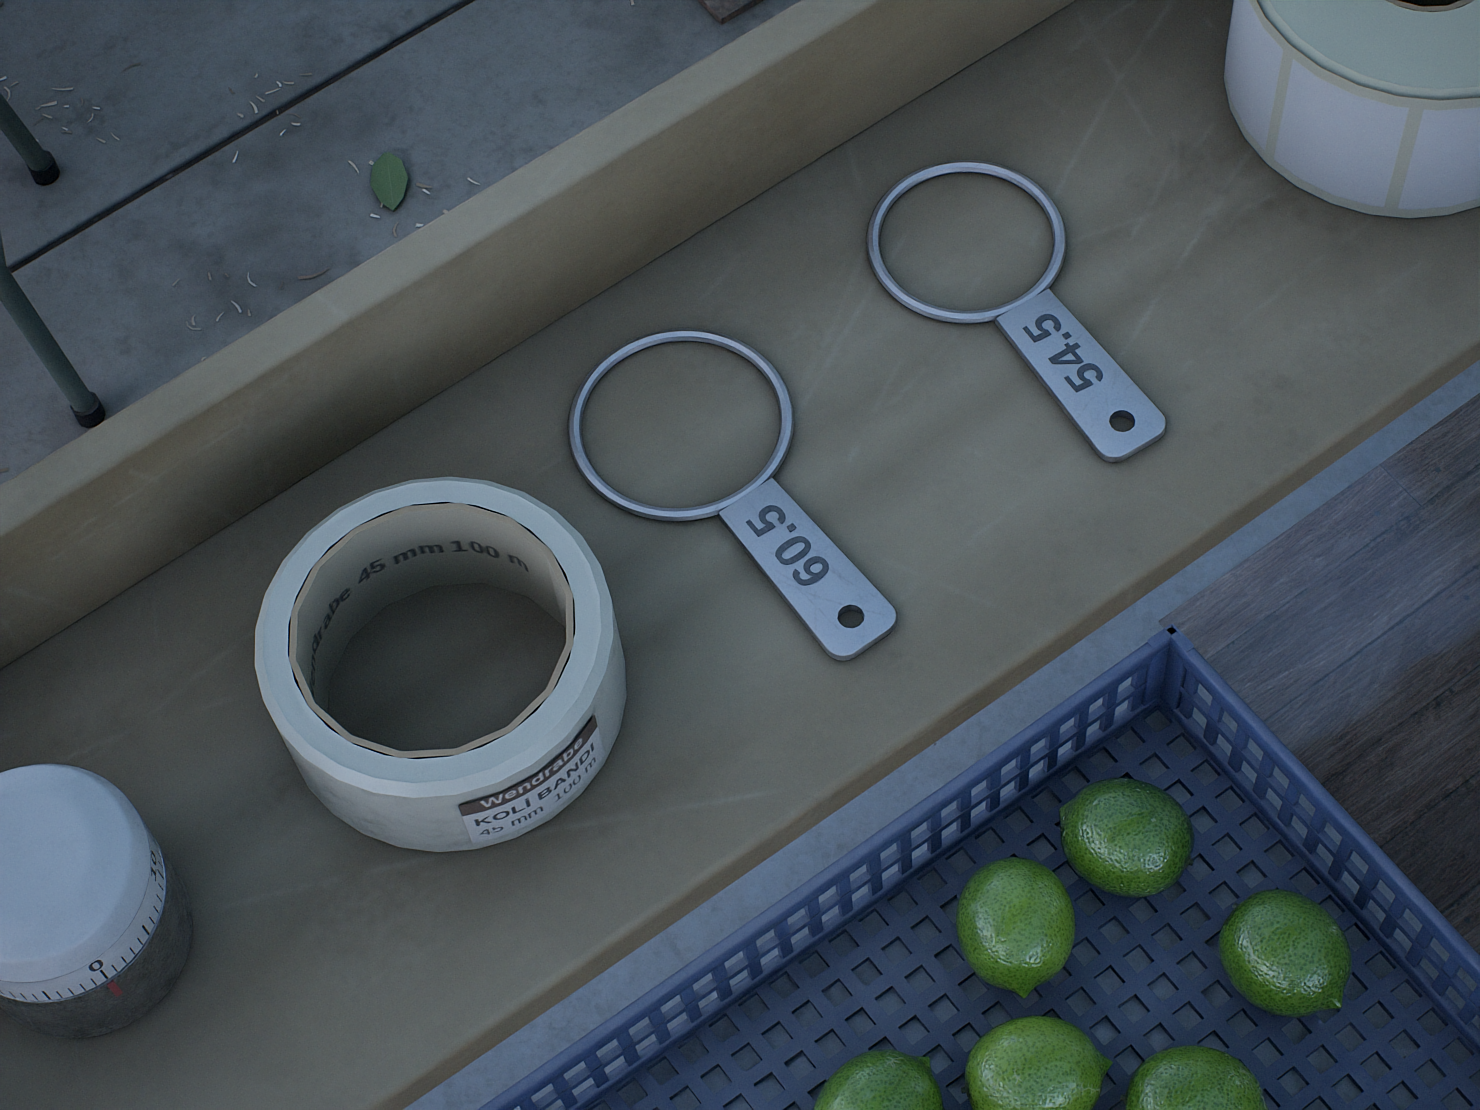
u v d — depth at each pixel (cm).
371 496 74.6
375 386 78.9
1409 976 125.5
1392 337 80.5
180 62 263.9
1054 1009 125.8
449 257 76.5
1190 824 125.8
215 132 259.2
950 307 81.9
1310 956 120.6
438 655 77.1
